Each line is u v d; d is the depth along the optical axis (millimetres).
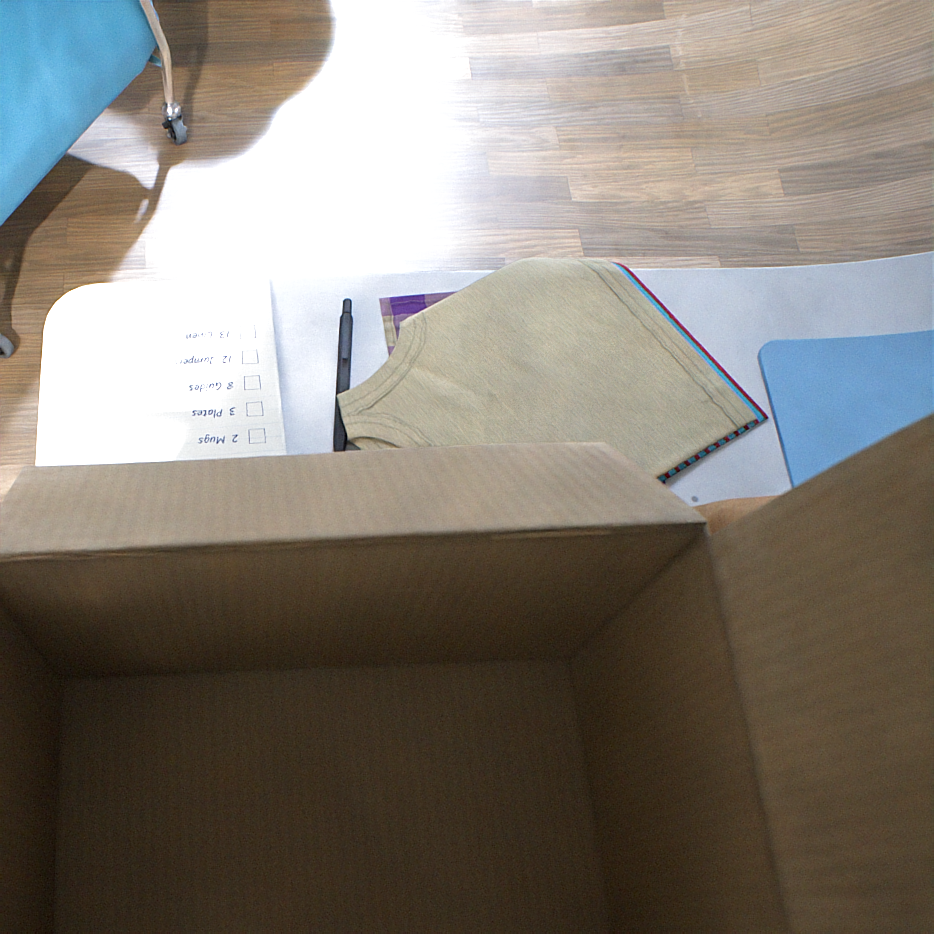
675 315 662
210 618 482
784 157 1648
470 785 548
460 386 640
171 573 421
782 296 665
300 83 1747
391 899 529
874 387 632
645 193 1632
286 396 649
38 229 1644
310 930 525
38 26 1327
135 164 1689
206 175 1674
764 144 1660
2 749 436
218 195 1656
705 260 1578
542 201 1631
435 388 640
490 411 633
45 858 515
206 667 566
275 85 1747
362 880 533
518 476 451
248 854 540
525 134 1687
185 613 473
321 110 1721
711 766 398
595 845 535
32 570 412
